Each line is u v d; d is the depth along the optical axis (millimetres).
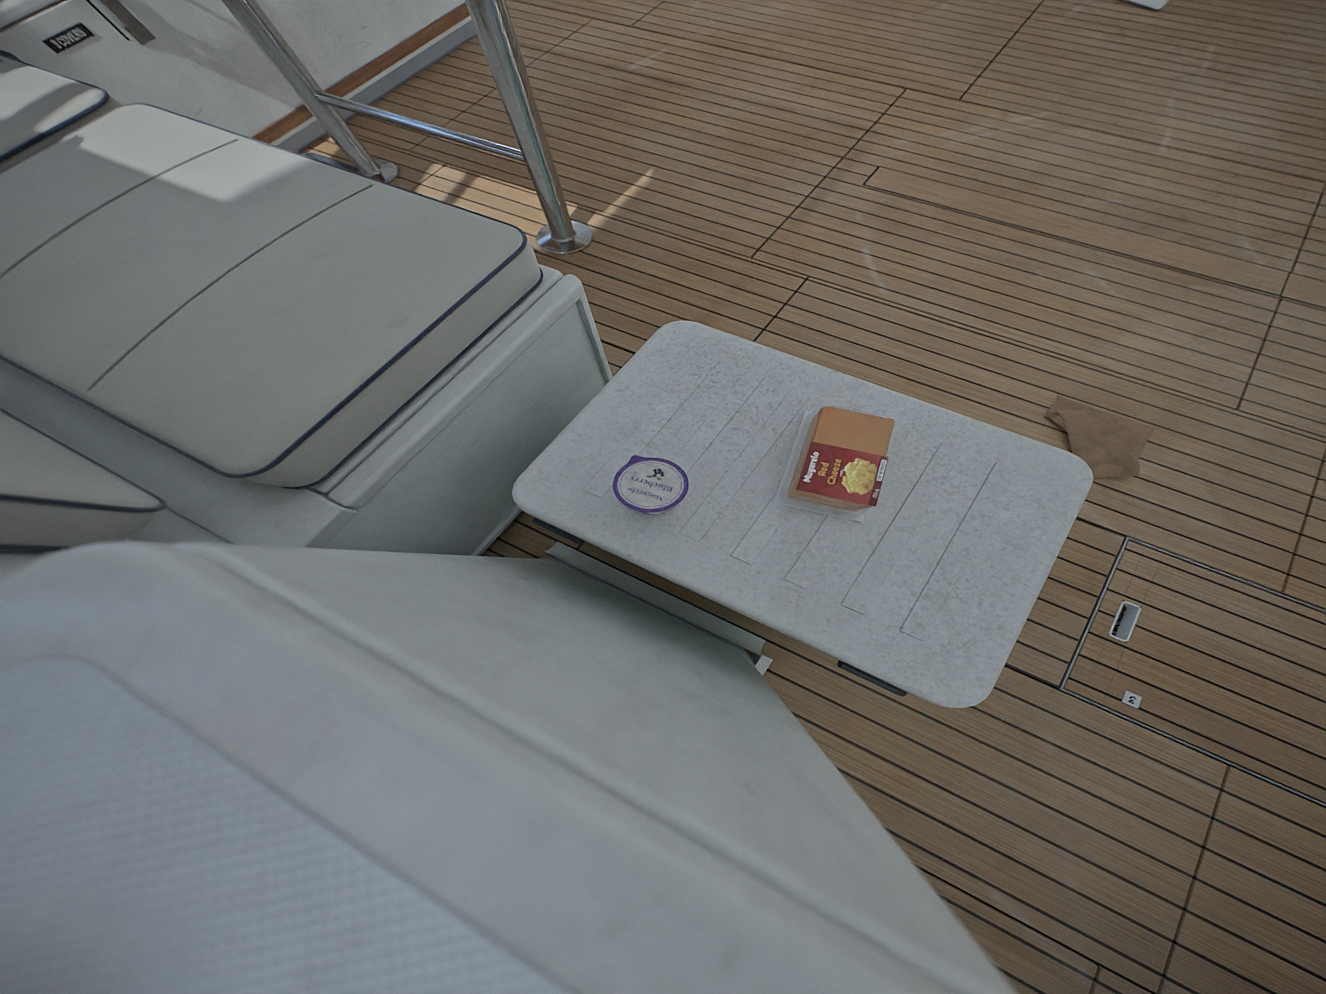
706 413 448
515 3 1389
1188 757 623
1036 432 808
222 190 432
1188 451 785
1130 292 912
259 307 375
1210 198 997
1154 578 713
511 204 1068
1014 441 425
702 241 1003
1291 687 651
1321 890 567
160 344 368
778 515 406
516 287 433
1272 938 553
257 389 351
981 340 883
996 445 425
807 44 1258
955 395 841
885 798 618
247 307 375
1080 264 943
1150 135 1077
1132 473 747
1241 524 736
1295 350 850
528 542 767
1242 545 724
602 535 406
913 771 628
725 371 465
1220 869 578
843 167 1074
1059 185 1027
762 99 1177
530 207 1062
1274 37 1196
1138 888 574
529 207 1062
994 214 1001
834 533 398
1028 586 377
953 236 983
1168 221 977
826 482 374
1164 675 663
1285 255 932
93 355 371
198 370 358
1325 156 1031
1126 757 626
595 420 449
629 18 1337
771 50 1254
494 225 414
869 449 384
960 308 912
